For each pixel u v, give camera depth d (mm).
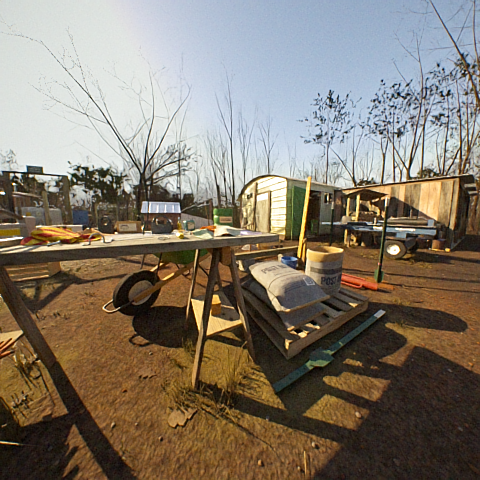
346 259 2801
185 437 486
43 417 488
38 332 701
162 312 1237
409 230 2813
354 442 453
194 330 1037
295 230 5329
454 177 3346
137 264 2551
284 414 555
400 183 4395
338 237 6066
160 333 1002
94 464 394
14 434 395
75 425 488
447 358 715
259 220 6797
